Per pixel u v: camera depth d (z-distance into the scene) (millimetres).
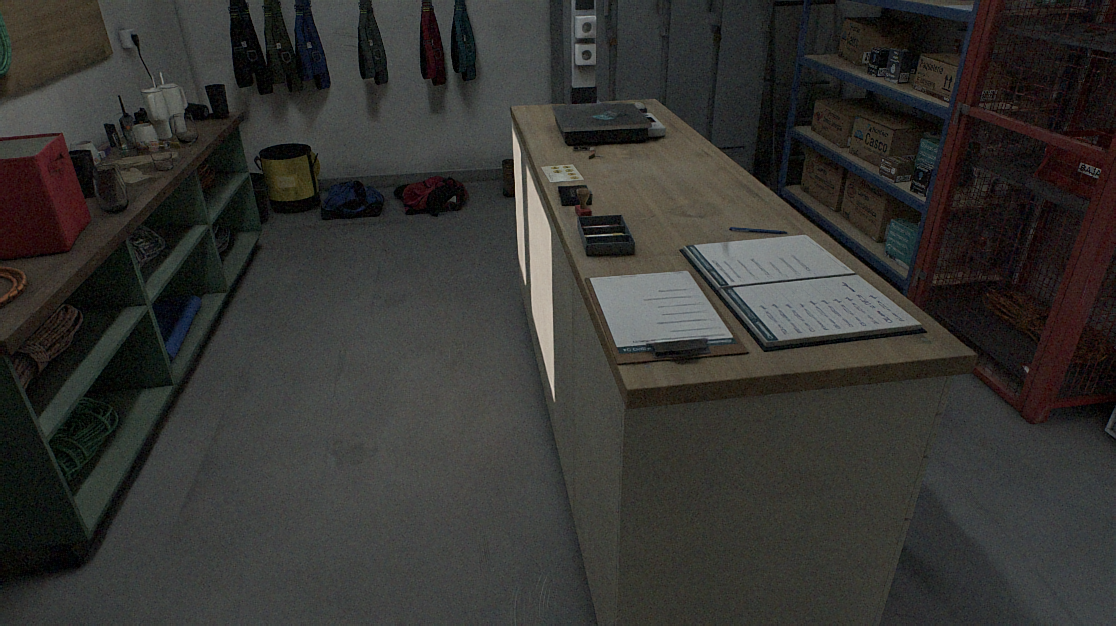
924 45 3675
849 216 3807
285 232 4115
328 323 3160
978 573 1899
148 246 2742
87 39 3038
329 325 3143
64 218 2039
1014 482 2201
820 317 1288
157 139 2974
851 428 1262
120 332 2245
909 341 1237
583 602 1839
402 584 1900
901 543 1437
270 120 4499
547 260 2072
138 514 2144
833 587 1468
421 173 4795
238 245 3687
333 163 4684
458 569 1941
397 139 4671
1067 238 2906
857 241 3580
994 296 2909
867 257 3459
